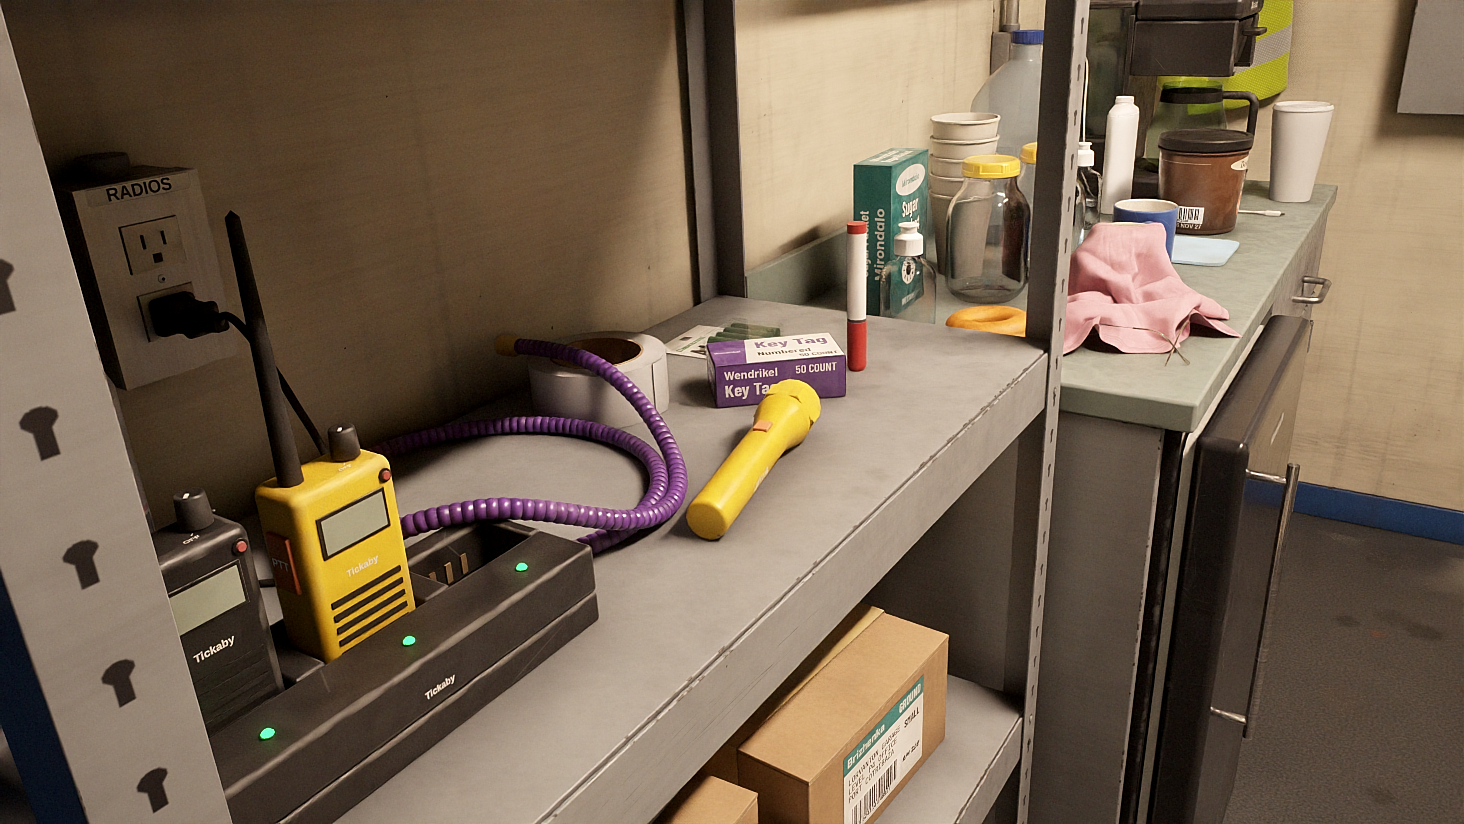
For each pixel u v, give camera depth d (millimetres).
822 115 1408
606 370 867
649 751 553
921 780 1104
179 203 658
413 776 520
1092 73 2181
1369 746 1878
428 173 884
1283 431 1366
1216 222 1628
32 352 271
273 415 493
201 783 333
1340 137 2330
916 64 1617
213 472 769
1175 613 1188
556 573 596
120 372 648
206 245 677
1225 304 1327
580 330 1078
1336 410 2523
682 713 574
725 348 957
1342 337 2463
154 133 693
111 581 298
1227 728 1439
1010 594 1185
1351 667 2081
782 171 1349
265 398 491
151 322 655
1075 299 1235
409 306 891
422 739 531
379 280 861
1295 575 2388
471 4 890
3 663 296
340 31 793
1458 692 2000
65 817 313
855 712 1004
